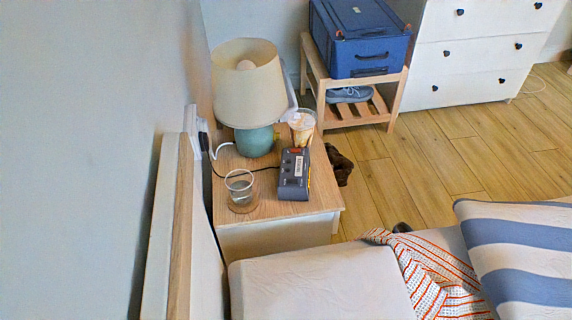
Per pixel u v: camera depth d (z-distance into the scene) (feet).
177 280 1.400
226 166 3.655
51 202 0.955
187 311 1.451
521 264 2.677
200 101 4.444
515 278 2.581
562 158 6.091
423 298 2.652
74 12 1.243
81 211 1.111
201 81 4.839
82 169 1.155
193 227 2.073
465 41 5.871
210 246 2.616
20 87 0.884
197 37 5.065
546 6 5.620
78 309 1.013
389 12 5.533
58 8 1.131
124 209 1.471
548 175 5.827
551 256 2.747
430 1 5.256
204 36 6.185
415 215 5.343
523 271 2.632
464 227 3.049
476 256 2.866
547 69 8.093
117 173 1.448
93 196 1.207
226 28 6.558
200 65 4.975
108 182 1.347
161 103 2.371
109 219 1.311
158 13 2.647
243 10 6.365
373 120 6.374
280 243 3.574
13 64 0.868
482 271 2.771
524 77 6.670
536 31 5.944
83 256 1.085
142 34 2.118
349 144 6.481
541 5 5.478
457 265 2.979
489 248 2.834
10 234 0.779
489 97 6.910
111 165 1.398
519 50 6.183
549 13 5.724
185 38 3.872
